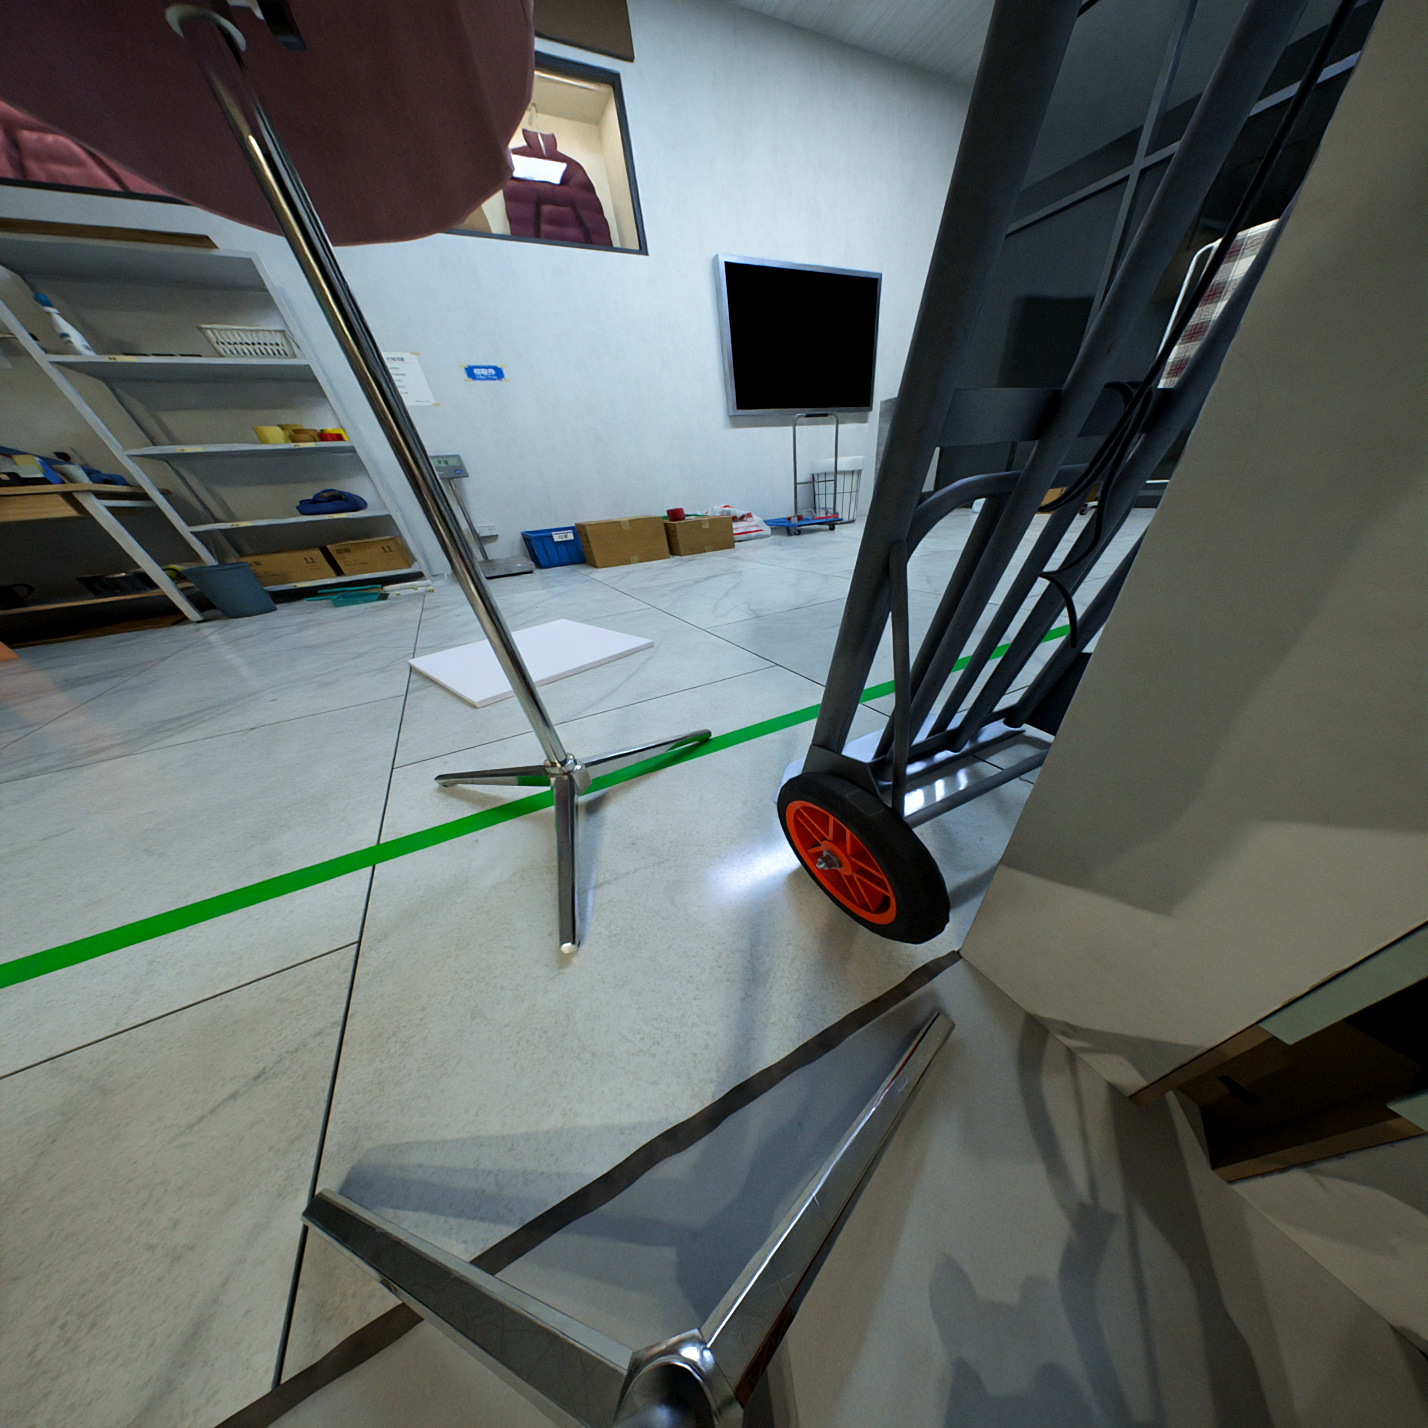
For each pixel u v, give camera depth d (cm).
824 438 384.5
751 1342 19.6
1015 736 72.5
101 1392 23.8
